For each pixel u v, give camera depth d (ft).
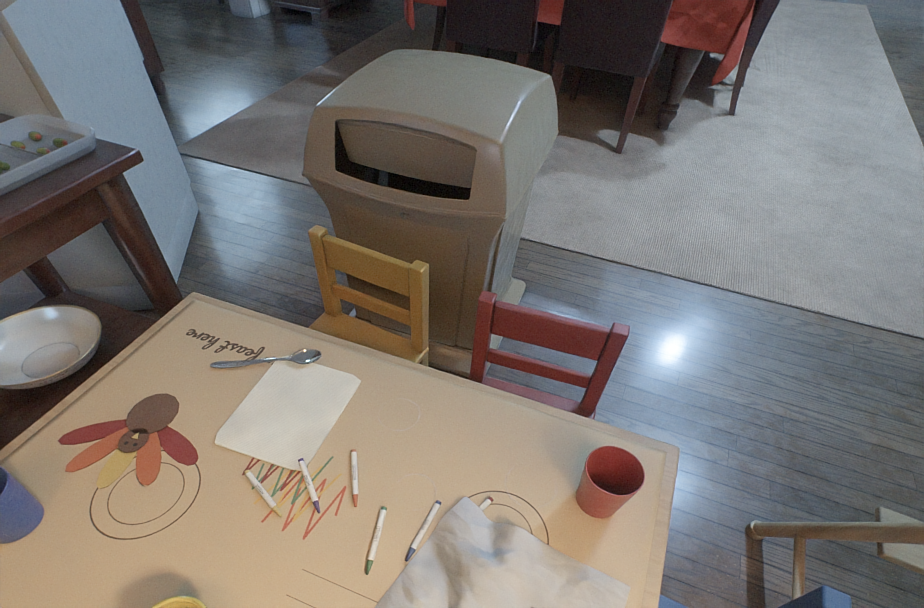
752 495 4.295
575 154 8.214
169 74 9.850
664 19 6.902
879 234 6.973
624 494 2.386
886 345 5.559
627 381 5.083
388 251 4.301
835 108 9.830
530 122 3.754
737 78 9.038
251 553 2.243
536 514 2.411
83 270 5.025
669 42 7.482
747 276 6.254
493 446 2.653
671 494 2.507
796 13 14.145
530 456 2.620
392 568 2.221
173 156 6.112
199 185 7.229
